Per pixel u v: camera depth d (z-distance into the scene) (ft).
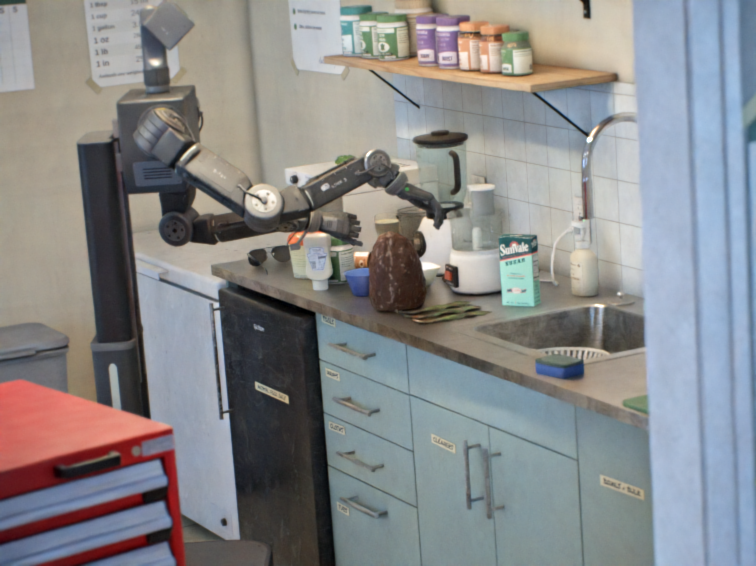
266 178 24.679
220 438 21.793
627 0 17.974
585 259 18.464
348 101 22.611
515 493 16.876
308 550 20.125
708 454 10.418
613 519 15.704
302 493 20.027
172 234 19.280
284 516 20.471
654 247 10.478
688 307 10.317
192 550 19.699
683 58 10.023
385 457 18.725
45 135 23.516
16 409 13.719
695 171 10.116
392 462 18.625
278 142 24.245
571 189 19.069
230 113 24.469
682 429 10.531
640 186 10.495
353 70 22.398
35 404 13.809
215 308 20.831
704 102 10.063
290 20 23.451
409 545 18.609
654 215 10.434
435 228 17.963
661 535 10.847
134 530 12.934
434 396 17.763
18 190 23.479
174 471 13.126
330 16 22.624
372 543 19.232
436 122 20.947
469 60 18.993
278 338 19.912
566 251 19.309
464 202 20.737
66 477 12.571
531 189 19.646
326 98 23.037
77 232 23.868
